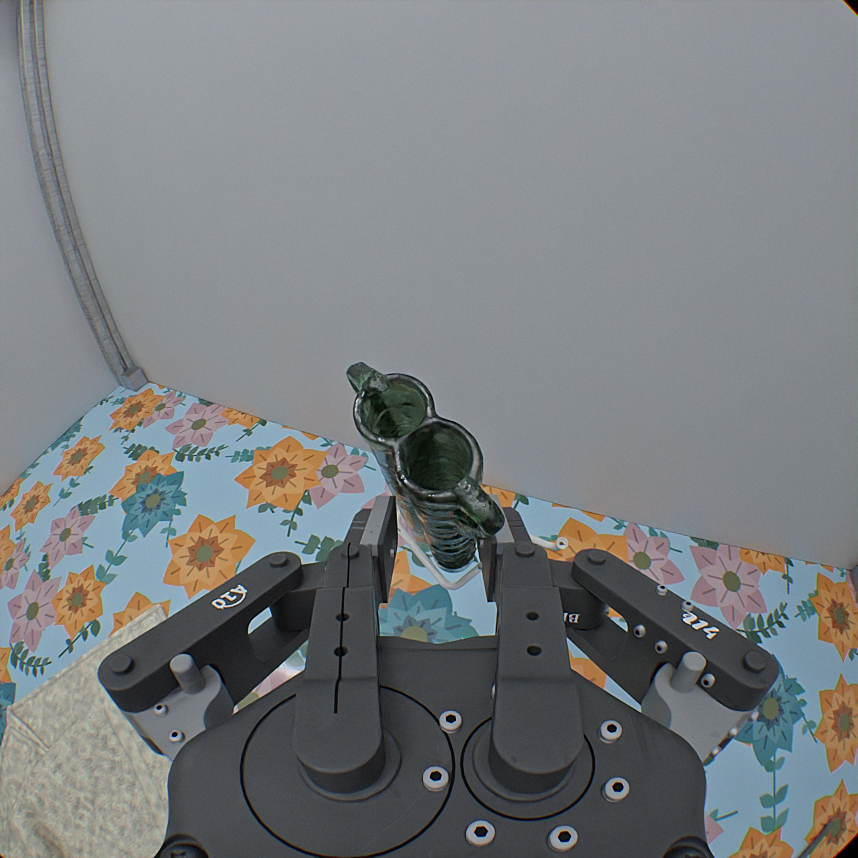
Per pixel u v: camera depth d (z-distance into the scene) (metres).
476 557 0.360
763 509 0.286
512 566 0.086
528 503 0.408
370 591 0.072
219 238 0.342
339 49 0.183
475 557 0.360
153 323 0.497
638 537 0.362
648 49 0.122
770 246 0.162
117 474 0.446
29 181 0.311
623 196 0.194
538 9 0.129
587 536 0.369
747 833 0.103
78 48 0.191
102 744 0.173
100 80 0.227
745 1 0.065
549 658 0.051
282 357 0.425
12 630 0.239
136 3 0.153
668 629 0.057
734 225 0.169
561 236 0.230
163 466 0.459
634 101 0.150
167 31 0.181
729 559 0.322
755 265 0.176
